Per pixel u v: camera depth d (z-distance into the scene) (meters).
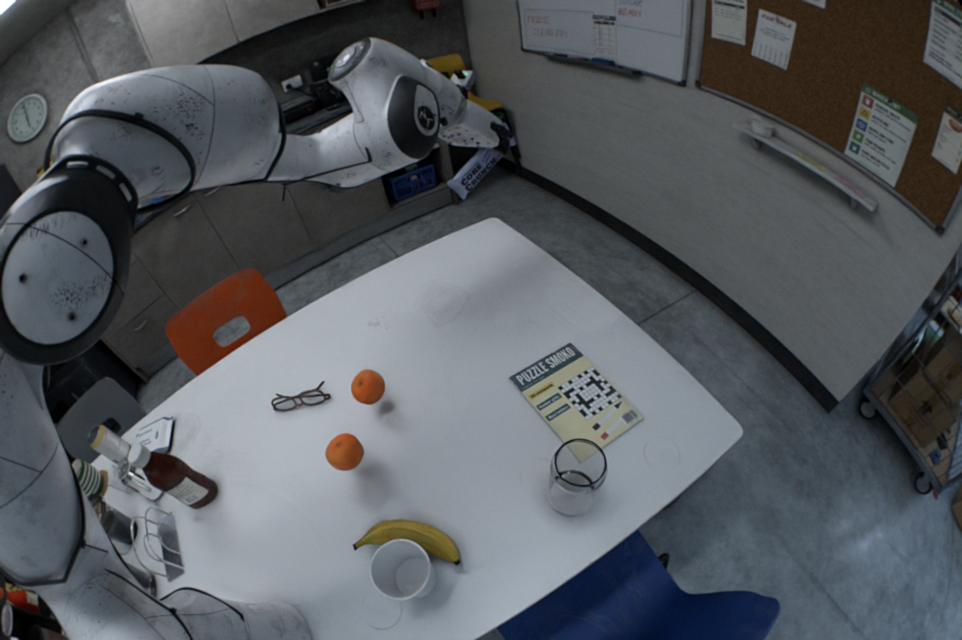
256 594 0.577
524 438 0.668
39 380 0.153
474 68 2.039
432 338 0.804
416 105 0.336
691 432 0.634
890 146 0.508
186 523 0.657
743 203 1.237
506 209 2.297
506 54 1.720
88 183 0.106
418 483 0.650
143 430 0.768
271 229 1.844
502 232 0.970
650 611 0.734
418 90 0.334
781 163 0.958
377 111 0.328
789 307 1.318
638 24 0.970
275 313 1.100
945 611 0.751
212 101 0.163
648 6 0.856
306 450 0.707
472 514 0.613
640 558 0.814
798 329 1.328
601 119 1.584
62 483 0.175
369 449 0.692
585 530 0.579
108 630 0.197
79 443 0.898
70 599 0.202
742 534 1.191
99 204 0.114
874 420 1.291
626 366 0.716
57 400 1.395
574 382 0.705
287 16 1.081
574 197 2.194
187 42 0.896
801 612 1.001
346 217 2.057
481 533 0.597
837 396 1.268
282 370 0.819
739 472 1.304
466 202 2.397
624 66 1.210
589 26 1.155
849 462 1.228
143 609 0.240
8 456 0.122
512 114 2.114
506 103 2.077
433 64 1.901
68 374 1.373
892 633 0.828
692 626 0.589
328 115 1.500
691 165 1.343
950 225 0.454
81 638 0.184
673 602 0.714
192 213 1.490
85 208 0.106
